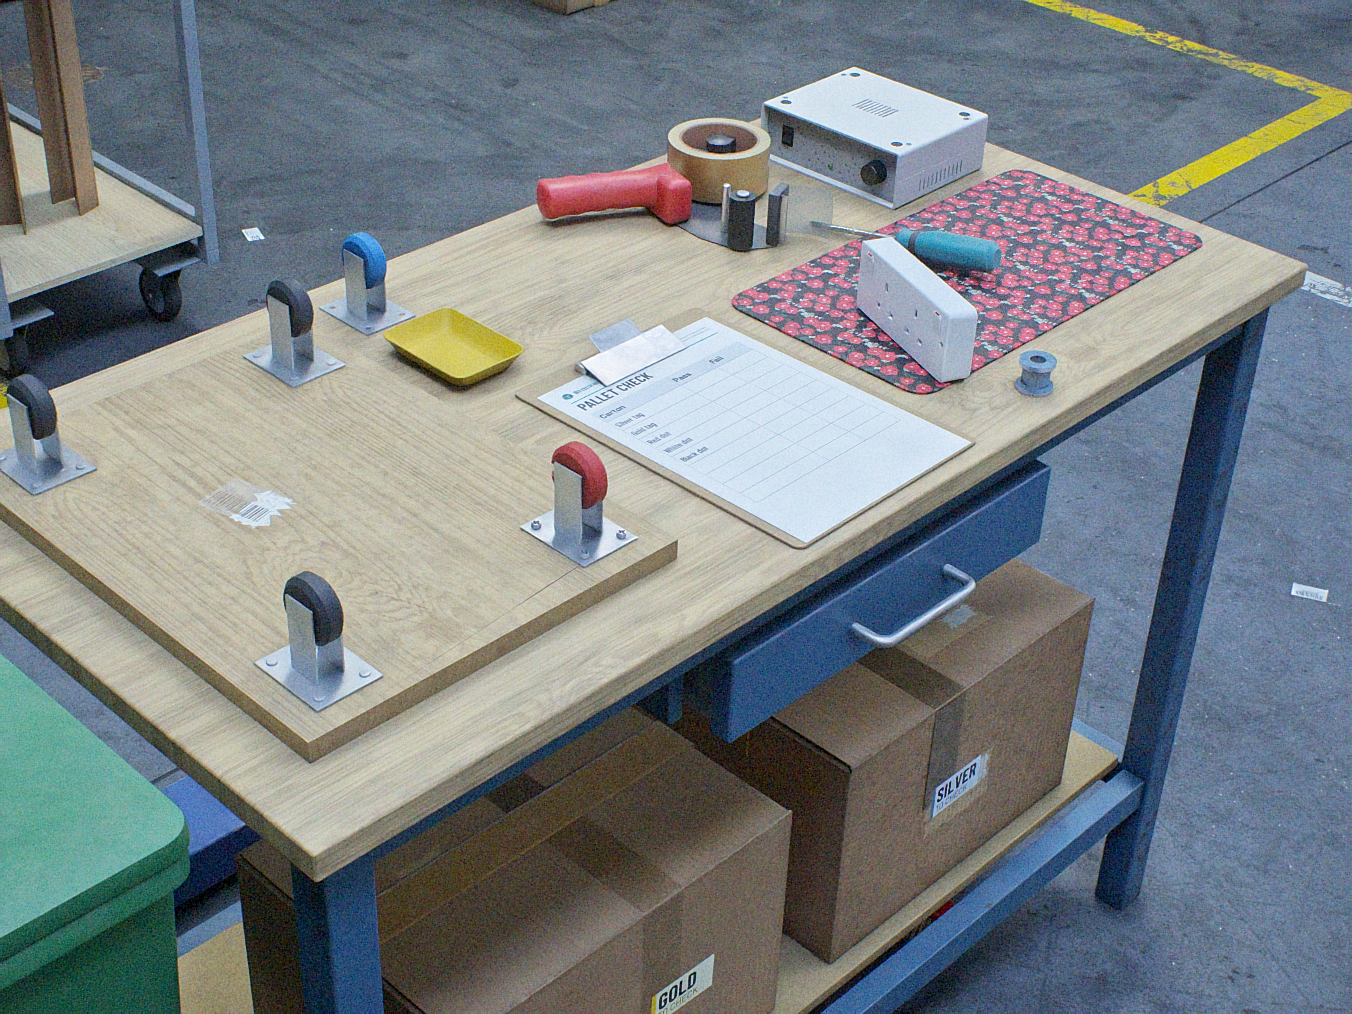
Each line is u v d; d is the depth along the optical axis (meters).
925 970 2.059
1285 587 2.977
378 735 1.327
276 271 3.713
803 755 1.919
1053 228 2.001
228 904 2.367
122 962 1.202
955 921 2.099
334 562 1.458
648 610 1.452
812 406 1.694
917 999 2.279
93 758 1.215
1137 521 3.112
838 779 1.895
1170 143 4.350
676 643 1.425
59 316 3.543
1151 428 3.347
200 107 3.298
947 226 1.997
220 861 2.355
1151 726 2.256
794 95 2.112
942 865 2.117
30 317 3.265
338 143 4.204
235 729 1.328
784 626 1.557
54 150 3.417
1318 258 3.904
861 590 1.610
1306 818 2.555
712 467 1.609
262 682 1.341
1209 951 2.356
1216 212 4.069
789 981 2.001
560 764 1.869
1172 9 5.064
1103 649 2.837
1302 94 4.615
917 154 2.017
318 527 1.495
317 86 4.458
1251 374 2.019
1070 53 4.782
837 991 2.285
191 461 1.564
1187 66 4.737
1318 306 3.735
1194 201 4.105
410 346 1.755
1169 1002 2.288
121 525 1.488
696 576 1.490
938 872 2.118
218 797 1.301
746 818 1.816
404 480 1.552
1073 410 1.722
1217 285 1.914
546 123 4.327
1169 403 3.418
